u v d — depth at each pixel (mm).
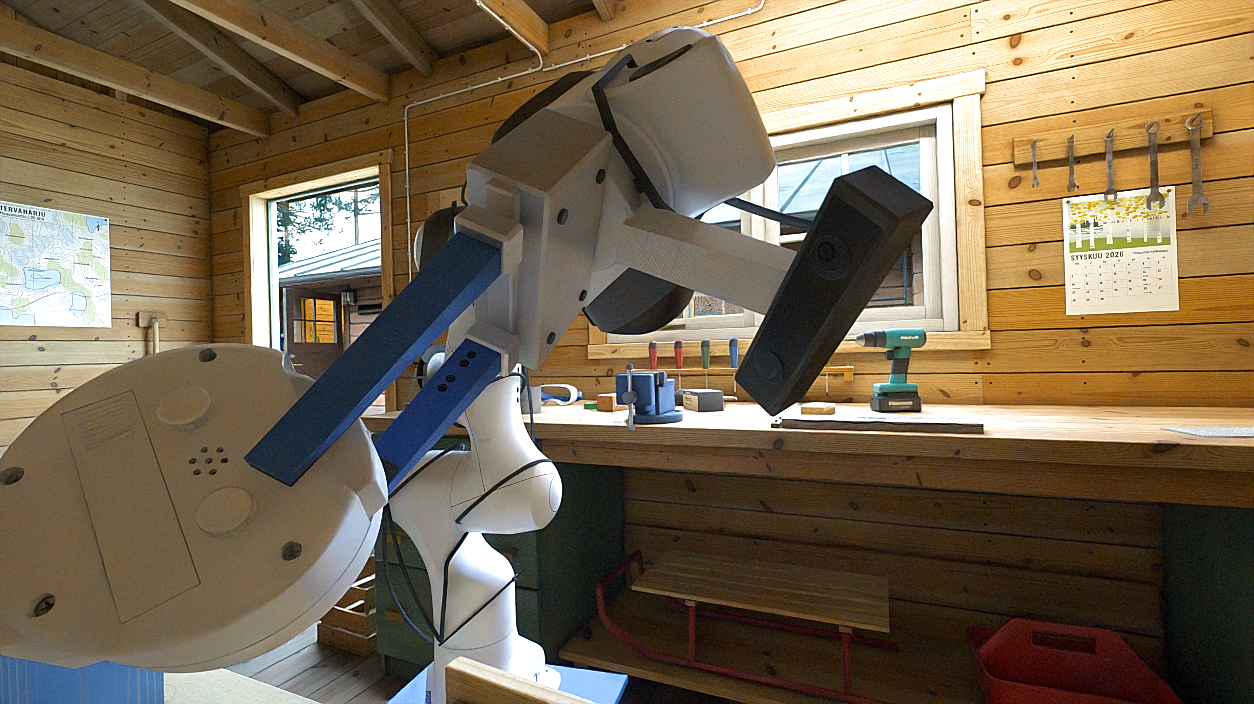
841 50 1791
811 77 1830
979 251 1623
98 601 115
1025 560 1594
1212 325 1423
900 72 1719
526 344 246
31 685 544
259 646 141
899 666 1500
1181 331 1449
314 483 138
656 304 390
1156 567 1473
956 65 1656
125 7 2501
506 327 235
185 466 133
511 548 1603
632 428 1330
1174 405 1456
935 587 1636
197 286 3169
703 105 229
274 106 3043
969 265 1633
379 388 153
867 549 1769
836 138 1827
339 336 7723
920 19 1695
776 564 1713
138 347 2908
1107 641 1262
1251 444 932
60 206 2646
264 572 125
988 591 1580
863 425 1204
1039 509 1579
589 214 236
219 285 3208
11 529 119
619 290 386
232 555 125
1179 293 1449
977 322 1626
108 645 112
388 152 2611
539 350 248
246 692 681
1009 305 1605
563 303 253
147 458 132
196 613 118
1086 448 1014
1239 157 1400
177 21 2414
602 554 1926
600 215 252
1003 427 1191
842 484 1800
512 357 235
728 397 1770
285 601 130
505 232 186
